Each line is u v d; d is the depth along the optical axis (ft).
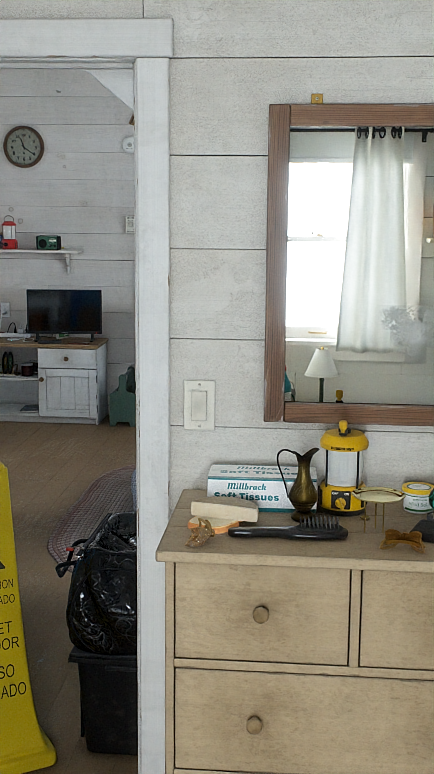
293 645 6.541
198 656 6.613
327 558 6.347
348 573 6.421
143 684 8.124
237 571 6.485
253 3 7.171
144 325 7.597
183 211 7.475
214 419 7.719
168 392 7.677
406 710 6.552
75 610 10.262
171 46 7.207
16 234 26.199
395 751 6.610
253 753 6.702
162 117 7.310
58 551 16.535
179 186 7.445
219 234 7.482
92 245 26.074
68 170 25.780
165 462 7.775
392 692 6.539
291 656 6.556
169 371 7.653
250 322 7.579
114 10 7.258
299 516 6.995
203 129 7.354
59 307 25.698
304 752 6.668
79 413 25.489
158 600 7.984
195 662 6.623
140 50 7.231
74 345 25.174
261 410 7.690
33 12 7.310
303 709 6.615
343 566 6.345
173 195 7.460
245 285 7.533
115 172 25.684
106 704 10.528
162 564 7.927
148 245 7.486
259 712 6.646
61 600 14.636
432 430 7.602
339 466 7.108
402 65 7.154
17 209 26.078
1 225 26.190
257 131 7.322
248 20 7.195
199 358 7.660
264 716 6.648
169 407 7.704
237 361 7.639
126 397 25.262
